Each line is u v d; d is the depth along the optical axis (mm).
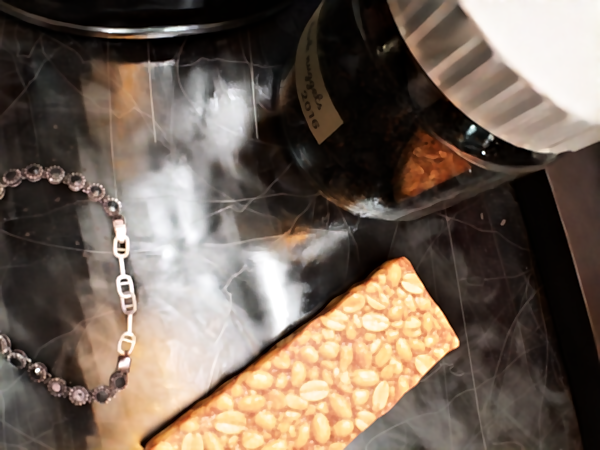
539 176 231
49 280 166
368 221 214
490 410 217
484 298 228
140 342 172
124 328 171
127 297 172
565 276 228
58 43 182
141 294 176
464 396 214
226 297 187
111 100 186
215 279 186
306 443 171
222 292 186
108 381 166
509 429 219
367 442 194
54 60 181
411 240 220
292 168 207
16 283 161
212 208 192
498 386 221
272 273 195
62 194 173
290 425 170
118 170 182
